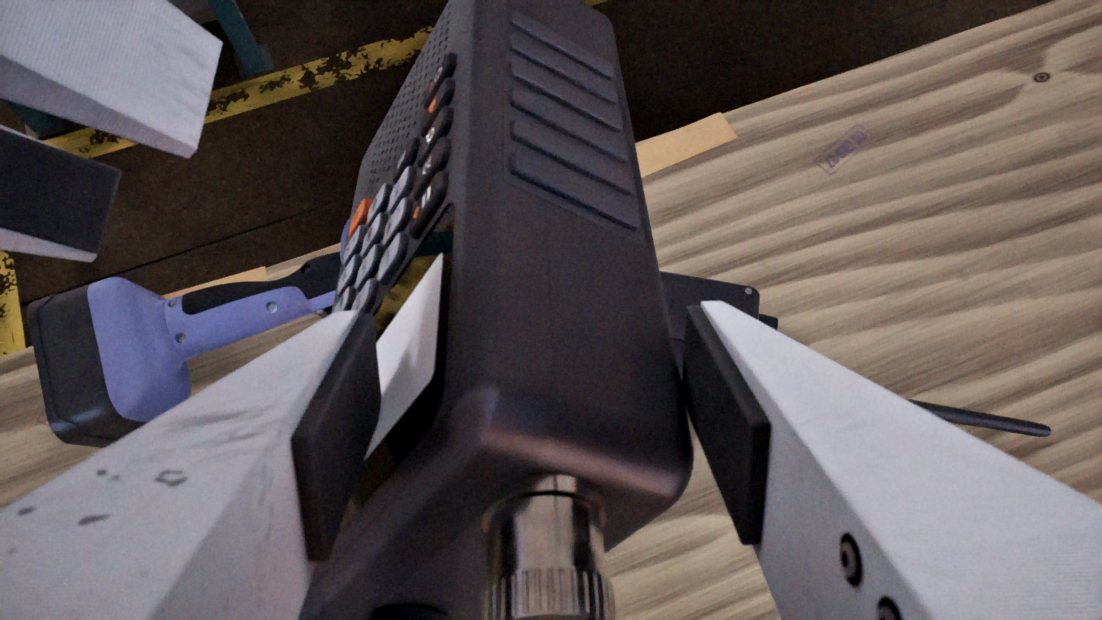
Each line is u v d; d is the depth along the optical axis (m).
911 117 0.558
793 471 0.069
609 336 0.099
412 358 0.101
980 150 0.547
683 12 1.699
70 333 0.415
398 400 0.100
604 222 0.115
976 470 0.061
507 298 0.093
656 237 0.520
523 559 0.082
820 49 1.659
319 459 0.075
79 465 0.064
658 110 1.597
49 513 0.057
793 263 0.512
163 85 0.087
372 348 0.101
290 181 1.528
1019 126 0.555
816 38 1.671
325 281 0.436
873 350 0.489
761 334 0.091
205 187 1.523
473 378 0.084
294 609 0.073
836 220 0.525
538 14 0.148
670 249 0.516
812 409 0.072
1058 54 0.580
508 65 0.129
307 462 0.073
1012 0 1.711
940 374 0.482
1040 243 0.518
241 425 0.070
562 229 0.108
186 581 0.051
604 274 0.107
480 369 0.084
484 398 0.083
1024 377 0.482
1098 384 0.480
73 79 0.079
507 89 0.124
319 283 0.436
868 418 0.070
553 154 0.118
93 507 0.058
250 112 1.593
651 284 0.112
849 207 0.529
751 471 0.076
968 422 0.456
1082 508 0.056
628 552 0.441
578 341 0.095
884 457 0.063
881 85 0.569
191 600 0.052
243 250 1.469
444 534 0.097
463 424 0.083
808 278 0.508
